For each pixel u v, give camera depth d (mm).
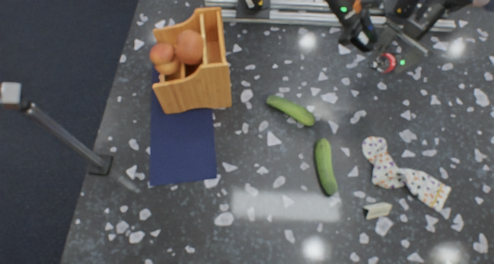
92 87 1960
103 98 1924
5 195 1664
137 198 868
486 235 815
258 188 877
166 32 937
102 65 2035
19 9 2270
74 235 826
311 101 998
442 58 1069
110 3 2282
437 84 1022
